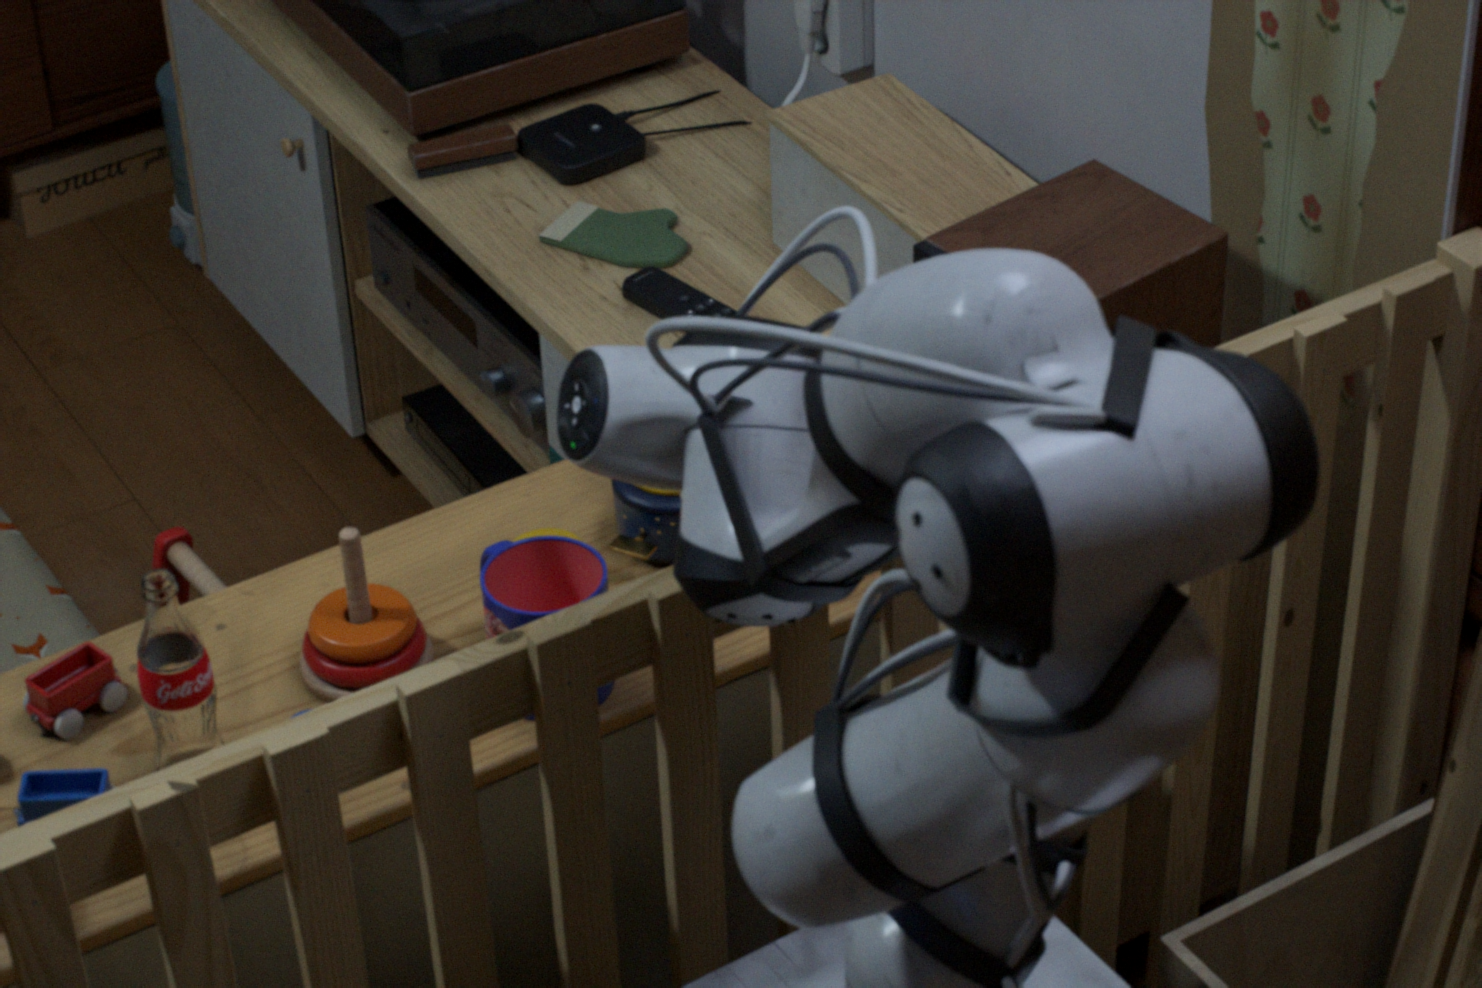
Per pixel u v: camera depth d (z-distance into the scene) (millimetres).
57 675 2143
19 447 3629
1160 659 1453
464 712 1950
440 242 3184
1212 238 2389
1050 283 1478
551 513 2330
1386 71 2316
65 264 3965
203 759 1890
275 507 3517
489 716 1987
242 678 2179
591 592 2155
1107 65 2651
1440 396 2380
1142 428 1415
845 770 1643
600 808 2068
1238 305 2603
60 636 3326
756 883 1675
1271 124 2470
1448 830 2440
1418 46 2273
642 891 2254
